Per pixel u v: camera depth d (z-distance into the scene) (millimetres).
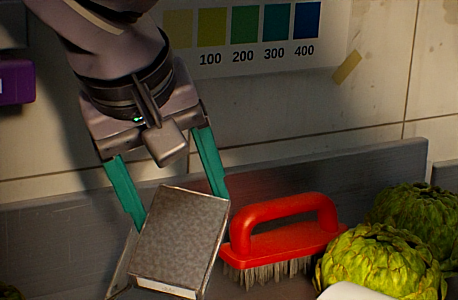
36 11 579
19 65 748
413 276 891
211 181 776
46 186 950
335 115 1130
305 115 1104
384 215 1023
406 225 1007
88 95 695
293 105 1090
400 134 1201
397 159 1183
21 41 769
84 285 990
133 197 757
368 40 1119
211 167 764
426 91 1201
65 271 971
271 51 1043
